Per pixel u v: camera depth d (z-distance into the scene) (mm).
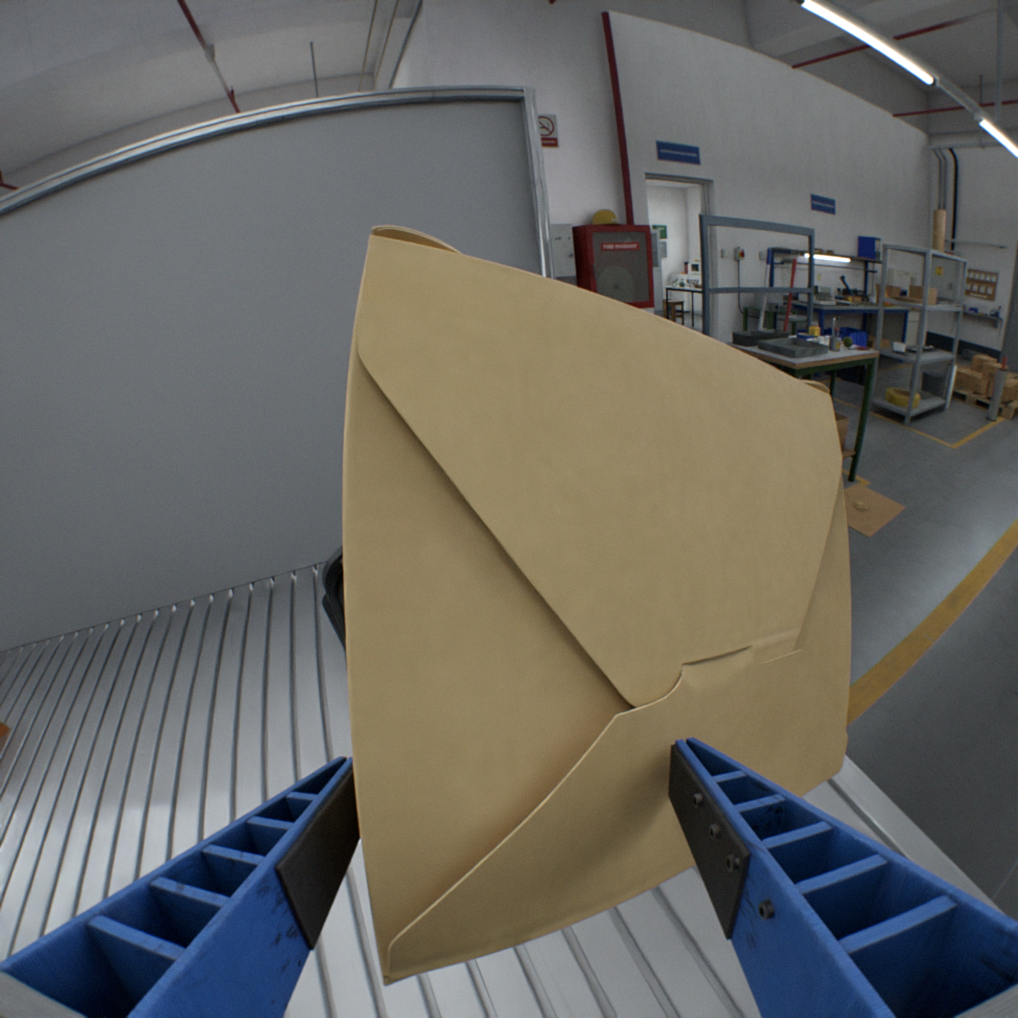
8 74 1524
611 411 97
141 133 3964
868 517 2055
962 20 1650
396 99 528
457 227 670
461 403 81
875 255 4608
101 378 555
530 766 77
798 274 4638
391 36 3406
